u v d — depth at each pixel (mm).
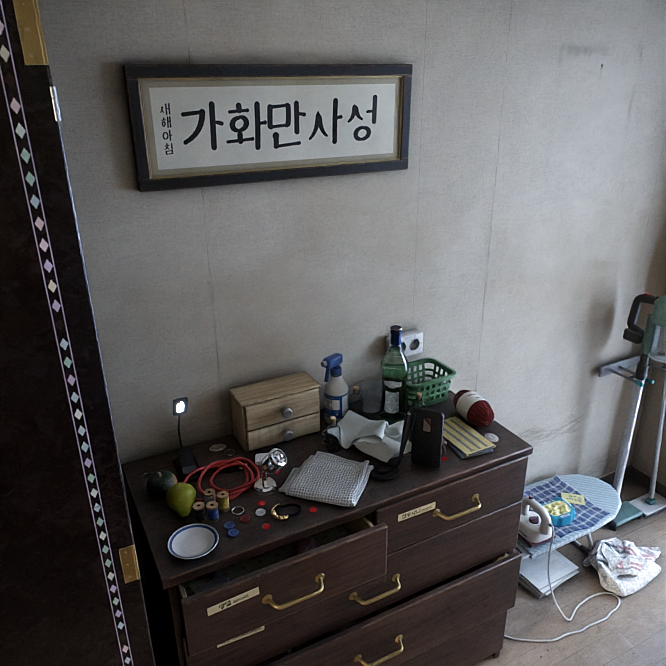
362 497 1494
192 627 1255
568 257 2178
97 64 1295
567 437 2558
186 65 1355
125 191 1409
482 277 2019
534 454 2492
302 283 1711
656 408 2686
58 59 1260
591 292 2303
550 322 2255
